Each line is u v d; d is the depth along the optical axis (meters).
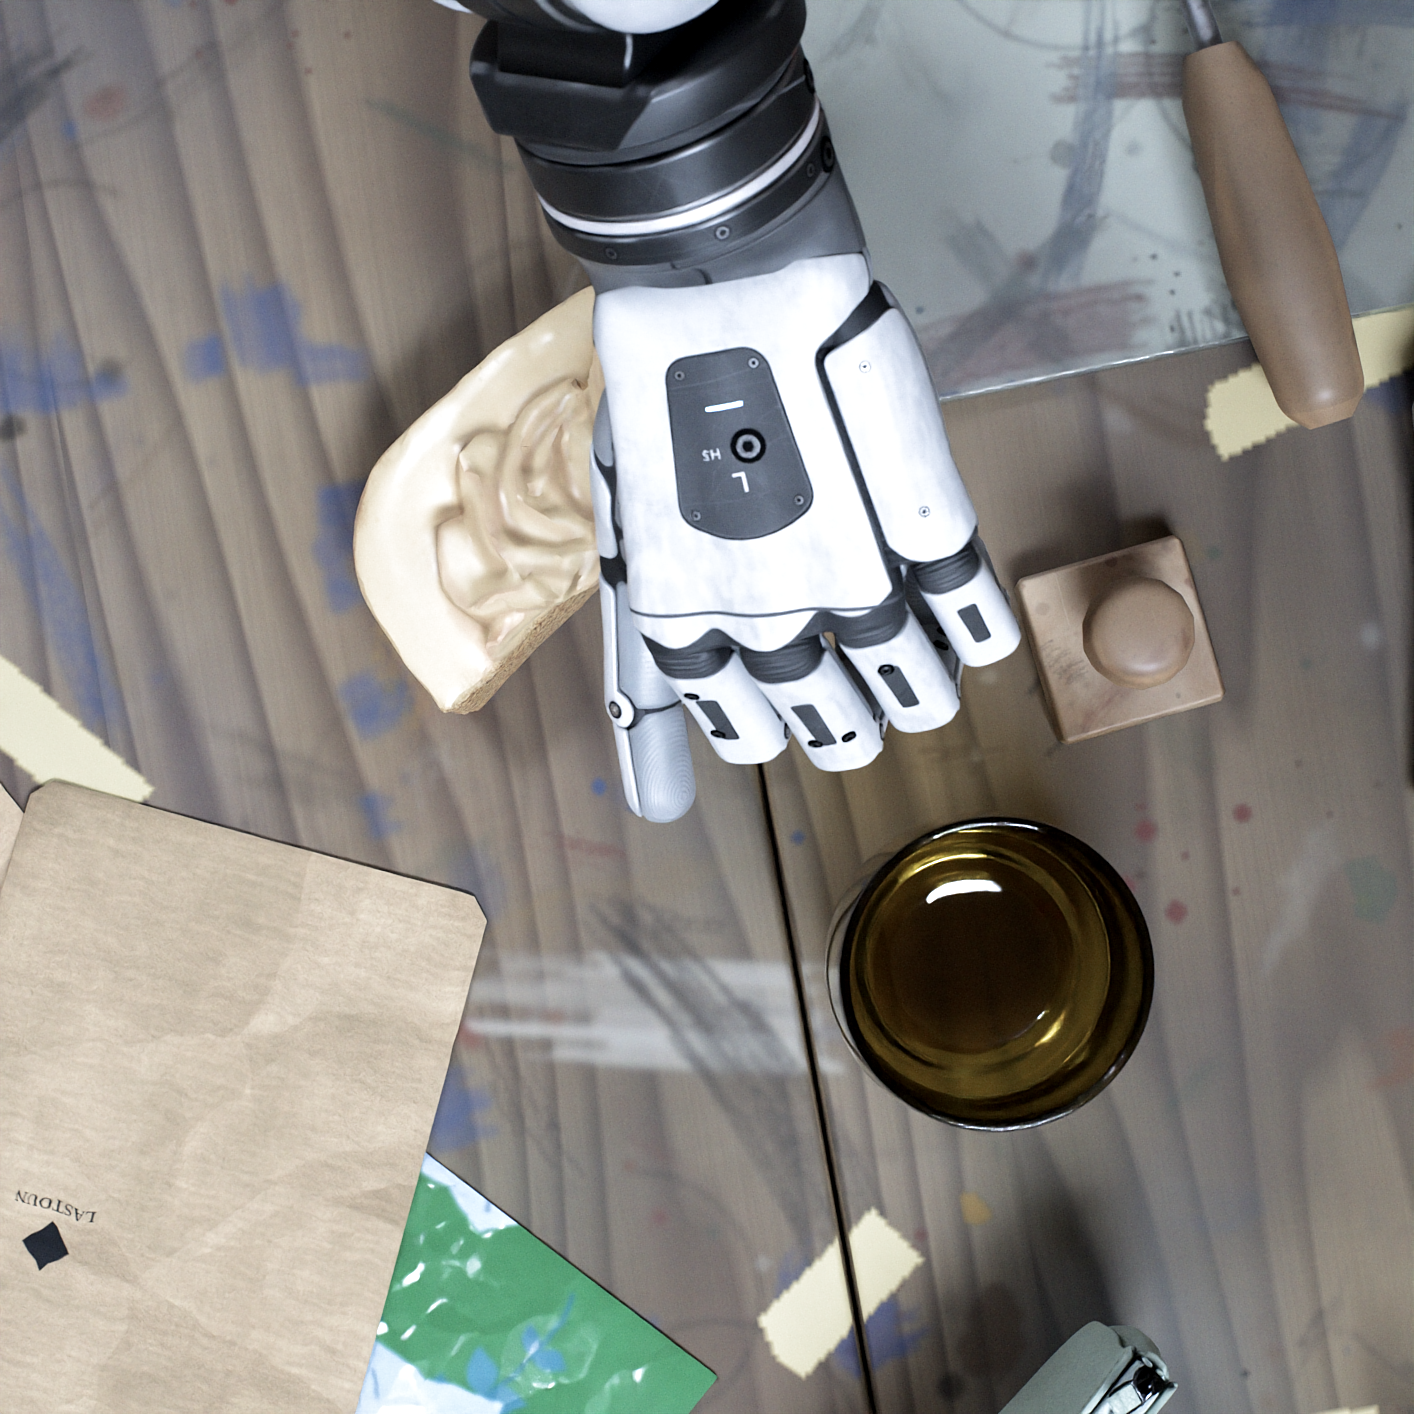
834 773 0.872
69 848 0.865
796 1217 0.867
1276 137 0.843
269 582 0.872
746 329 0.677
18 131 0.876
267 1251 0.861
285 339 0.875
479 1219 0.864
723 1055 0.869
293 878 0.867
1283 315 0.843
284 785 0.870
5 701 0.870
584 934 0.870
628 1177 0.867
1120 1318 0.867
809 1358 0.866
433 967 0.866
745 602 0.699
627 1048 0.869
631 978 0.869
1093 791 0.873
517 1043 0.868
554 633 0.872
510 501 0.830
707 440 0.688
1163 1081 0.870
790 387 0.681
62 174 0.876
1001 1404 0.866
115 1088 0.862
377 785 0.870
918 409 0.684
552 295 0.876
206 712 0.870
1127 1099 0.870
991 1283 0.867
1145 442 0.877
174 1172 0.862
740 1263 0.867
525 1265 0.864
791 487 0.689
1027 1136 0.869
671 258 0.651
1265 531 0.876
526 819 0.870
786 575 0.696
